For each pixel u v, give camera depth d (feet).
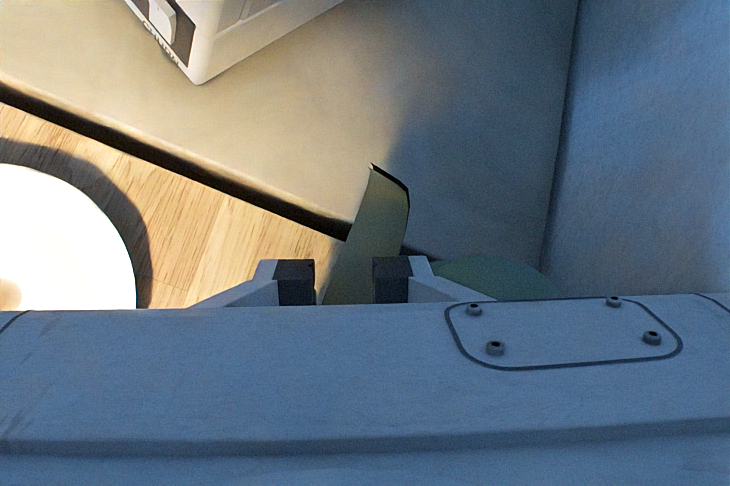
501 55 2.091
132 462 0.204
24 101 1.473
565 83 2.204
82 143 1.384
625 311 0.299
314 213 1.691
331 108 1.739
